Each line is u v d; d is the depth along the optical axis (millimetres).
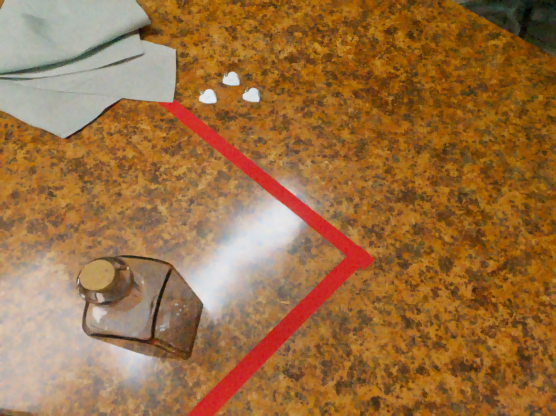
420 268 430
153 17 564
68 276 425
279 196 461
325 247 438
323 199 460
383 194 463
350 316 410
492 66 533
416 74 529
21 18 513
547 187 467
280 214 453
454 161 479
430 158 481
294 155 482
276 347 398
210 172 473
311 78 526
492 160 480
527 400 384
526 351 399
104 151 483
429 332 405
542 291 422
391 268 429
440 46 546
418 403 381
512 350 400
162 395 383
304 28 558
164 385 386
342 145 488
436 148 486
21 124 496
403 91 518
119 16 533
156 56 524
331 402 381
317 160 480
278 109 508
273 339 401
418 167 476
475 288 422
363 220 450
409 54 541
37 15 539
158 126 497
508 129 496
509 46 545
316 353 397
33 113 493
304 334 403
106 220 449
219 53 541
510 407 381
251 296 417
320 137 492
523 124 499
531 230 447
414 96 515
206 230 445
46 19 537
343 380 388
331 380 388
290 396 382
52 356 396
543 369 394
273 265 430
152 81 519
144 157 480
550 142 489
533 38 1696
